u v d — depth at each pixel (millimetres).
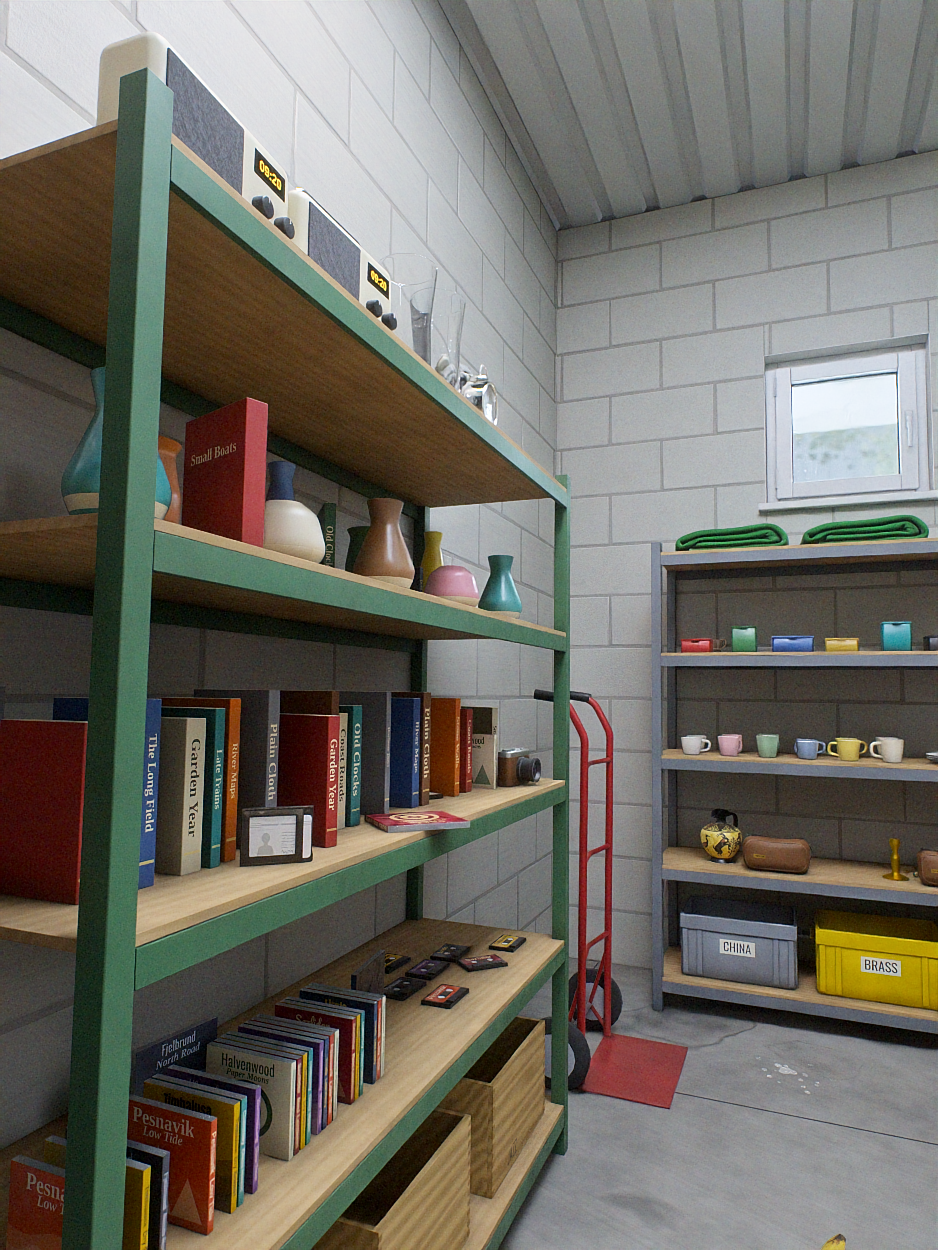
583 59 2701
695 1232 1688
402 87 2239
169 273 1009
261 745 1093
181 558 770
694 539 3002
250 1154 981
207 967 1448
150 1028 1319
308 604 1360
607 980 2637
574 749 3490
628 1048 2545
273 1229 913
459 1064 1372
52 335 1145
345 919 1887
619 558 3477
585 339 3612
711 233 3431
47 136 1163
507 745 2960
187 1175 917
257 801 1089
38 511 1139
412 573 1445
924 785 2971
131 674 710
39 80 1153
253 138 981
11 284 1042
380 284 1269
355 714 1307
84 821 698
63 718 925
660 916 2891
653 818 2926
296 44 1757
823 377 3275
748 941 2828
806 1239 1671
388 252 2144
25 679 1115
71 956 1178
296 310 1103
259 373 1324
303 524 1135
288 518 1126
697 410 3397
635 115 2958
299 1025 1178
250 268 994
